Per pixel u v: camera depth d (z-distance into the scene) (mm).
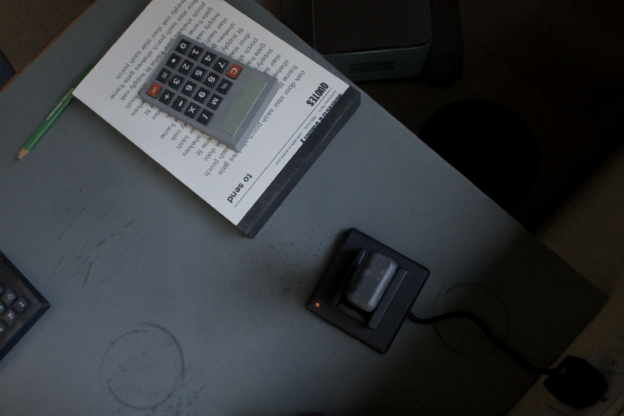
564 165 1249
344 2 1145
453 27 1217
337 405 498
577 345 471
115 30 618
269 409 505
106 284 552
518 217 1237
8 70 974
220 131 519
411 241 522
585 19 1321
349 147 551
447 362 494
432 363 495
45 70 618
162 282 545
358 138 552
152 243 555
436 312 505
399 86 1344
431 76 1236
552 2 1341
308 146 520
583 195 984
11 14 1541
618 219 674
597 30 1311
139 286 547
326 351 510
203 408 512
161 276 546
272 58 547
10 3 1550
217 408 511
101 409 524
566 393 356
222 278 538
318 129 523
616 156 1018
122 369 530
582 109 1273
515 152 1060
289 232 540
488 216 518
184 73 541
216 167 528
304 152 520
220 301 533
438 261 515
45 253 568
